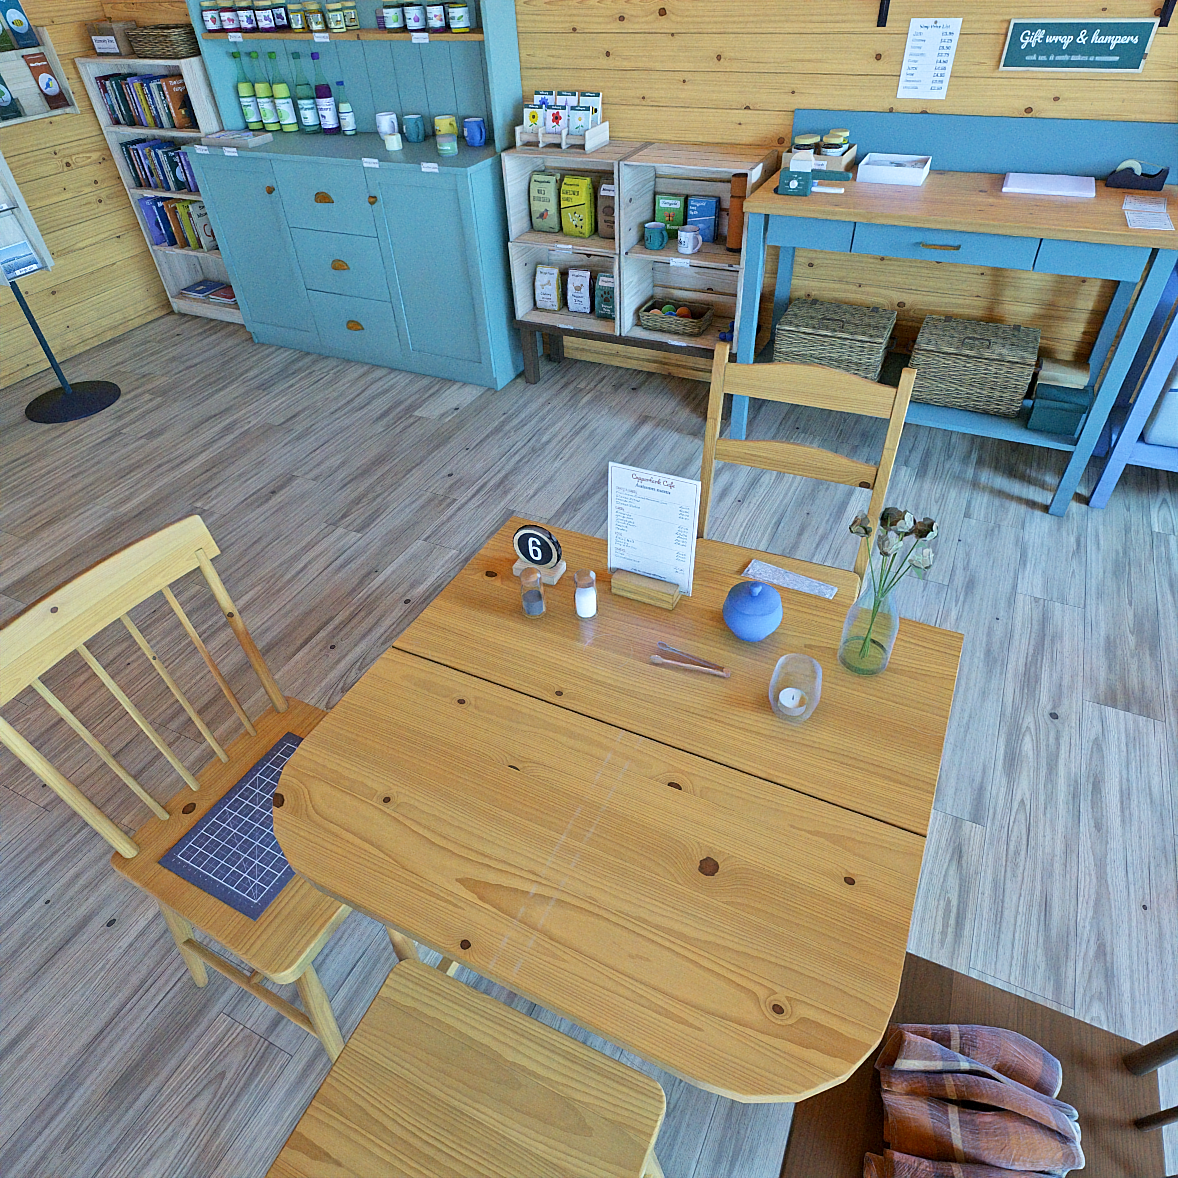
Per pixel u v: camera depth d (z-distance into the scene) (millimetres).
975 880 1664
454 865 932
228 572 2584
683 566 1227
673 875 910
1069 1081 985
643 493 1184
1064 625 2227
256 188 3392
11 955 1634
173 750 2028
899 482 2807
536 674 1160
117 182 3977
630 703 1109
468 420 3298
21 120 3519
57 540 2767
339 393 3544
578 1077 1013
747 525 2653
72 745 2056
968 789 1834
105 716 2127
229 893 1226
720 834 947
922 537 1002
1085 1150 930
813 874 903
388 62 3222
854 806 967
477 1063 1030
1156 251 2092
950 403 2661
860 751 1029
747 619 1148
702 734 1062
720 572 1319
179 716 2116
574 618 1249
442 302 3317
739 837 943
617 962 837
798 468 1697
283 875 1245
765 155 2725
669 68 2789
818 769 1011
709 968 828
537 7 2861
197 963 1516
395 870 931
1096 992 1485
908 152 2603
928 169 2552
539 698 1126
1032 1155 861
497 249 3197
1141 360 2631
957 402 2650
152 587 1270
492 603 1285
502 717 1101
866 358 2697
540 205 3123
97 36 3569
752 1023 786
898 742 1038
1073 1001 1475
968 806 1800
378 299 3454
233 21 3251
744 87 2721
